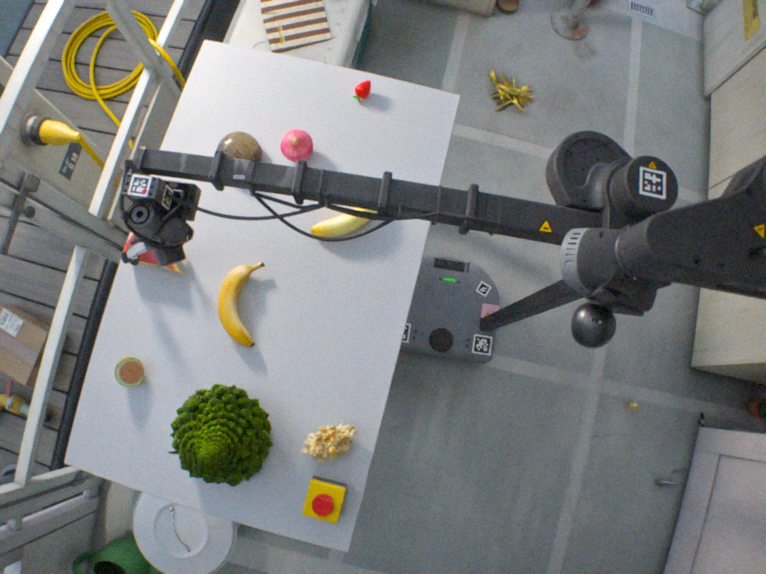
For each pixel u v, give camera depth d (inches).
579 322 20.35
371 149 43.68
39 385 48.12
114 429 38.95
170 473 38.54
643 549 65.63
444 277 65.05
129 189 27.32
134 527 52.55
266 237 42.07
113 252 56.59
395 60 77.20
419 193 28.11
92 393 39.37
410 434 67.70
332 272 41.74
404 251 42.22
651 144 76.32
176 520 52.26
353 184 28.16
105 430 38.90
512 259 72.27
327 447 38.44
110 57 76.13
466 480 66.85
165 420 39.25
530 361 69.87
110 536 63.80
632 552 65.54
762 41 62.52
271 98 44.26
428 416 68.18
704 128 77.32
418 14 78.87
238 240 41.95
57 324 49.28
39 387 48.08
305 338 40.75
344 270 41.79
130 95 74.99
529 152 75.27
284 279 41.51
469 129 75.58
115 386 39.55
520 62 77.93
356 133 43.90
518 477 67.09
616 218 27.34
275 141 43.55
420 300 64.45
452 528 65.68
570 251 19.38
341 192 28.06
